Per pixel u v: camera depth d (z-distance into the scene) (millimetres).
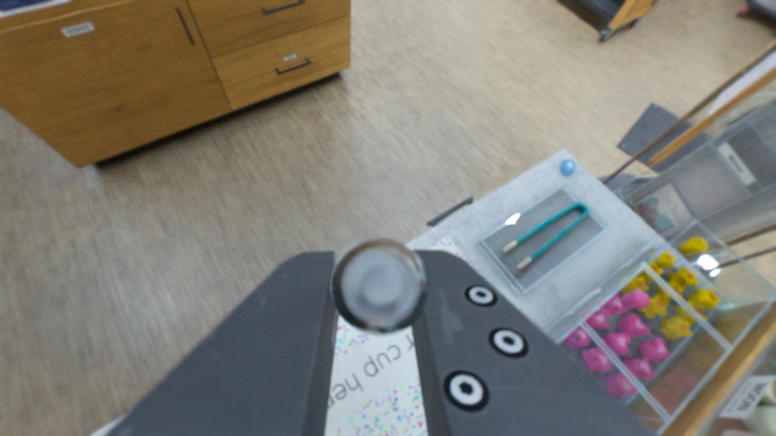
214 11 1251
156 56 1260
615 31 2389
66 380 1156
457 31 2243
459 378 61
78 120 1281
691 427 348
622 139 1892
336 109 1834
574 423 54
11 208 1426
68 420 1105
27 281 1295
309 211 1532
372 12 2266
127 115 1372
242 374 63
